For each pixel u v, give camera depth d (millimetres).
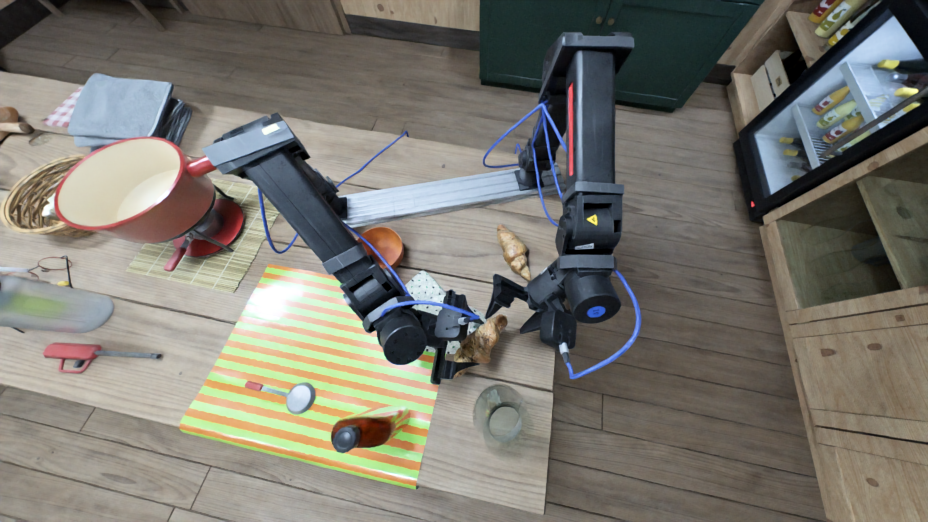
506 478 550
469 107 2011
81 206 568
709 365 1339
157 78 2087
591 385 1297
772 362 1348
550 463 1176
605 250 400
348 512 1103
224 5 2277
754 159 1637
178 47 2236
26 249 729
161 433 1199
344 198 763
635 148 1879
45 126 899
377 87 2082
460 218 784
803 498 1141
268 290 694
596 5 1497
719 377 1319
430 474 551
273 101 2008
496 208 800
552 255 743
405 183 829
